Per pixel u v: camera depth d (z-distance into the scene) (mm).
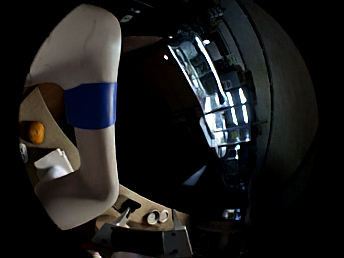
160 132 2050
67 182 77
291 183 1114
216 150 2009
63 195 59
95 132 75
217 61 3874
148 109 1902
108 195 101
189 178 1465
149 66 1406
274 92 2252
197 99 1524
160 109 1893
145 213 420
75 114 63
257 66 2959
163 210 515
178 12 2367
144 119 1778
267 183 3525
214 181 3161
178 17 2540
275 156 2840
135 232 78
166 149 2094
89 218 73
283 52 852
